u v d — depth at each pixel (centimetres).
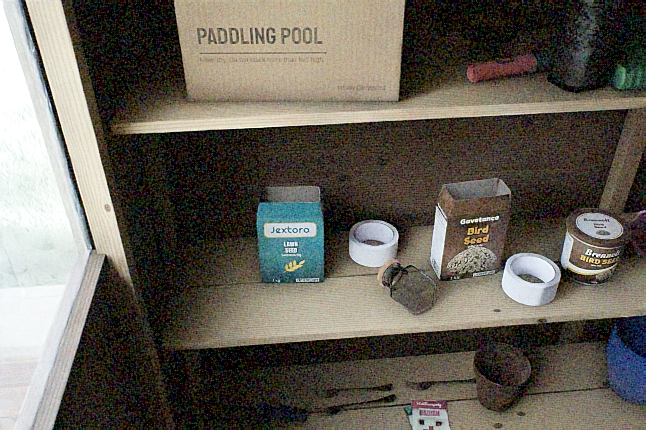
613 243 112.3
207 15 80.7
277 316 113.4
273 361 162.6
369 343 162.0
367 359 159.3
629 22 103.7
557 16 115.2
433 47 104.7
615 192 135.6
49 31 68.9
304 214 111.2
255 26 81.5
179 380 147.1
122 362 97.5
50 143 73.9
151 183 123.3
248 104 87.4
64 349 72.9
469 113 87.1
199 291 119.0
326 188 132.6
